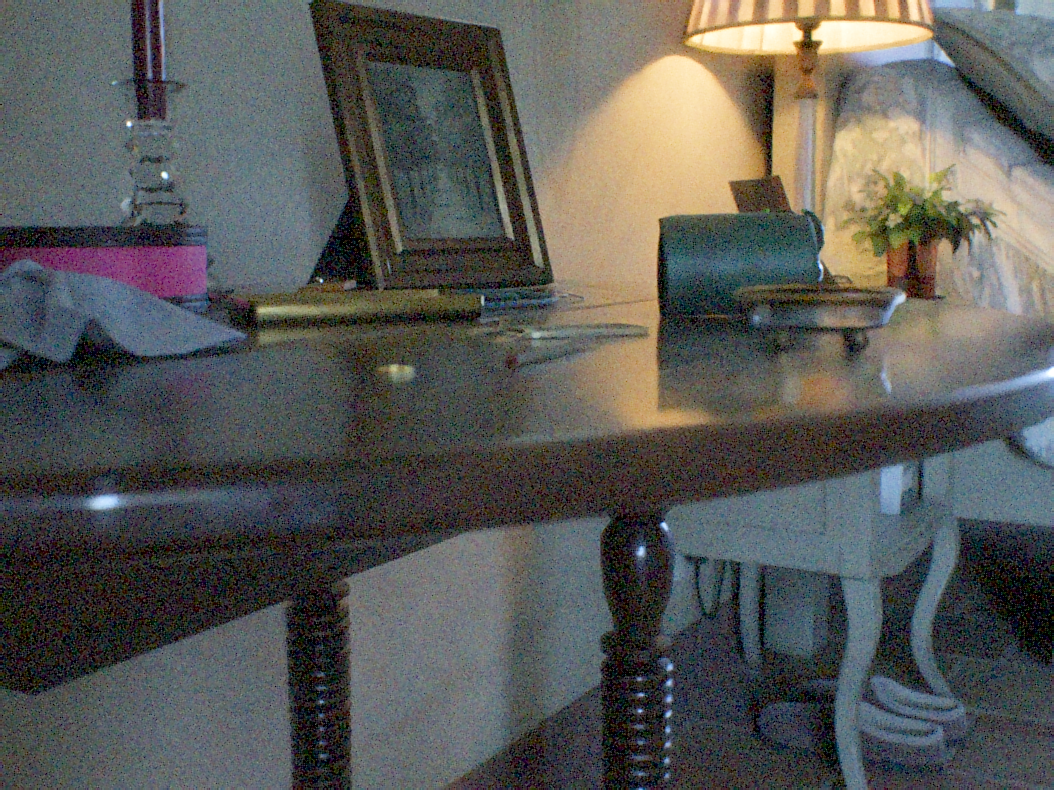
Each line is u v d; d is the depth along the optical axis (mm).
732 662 2343
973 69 2384
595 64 1800
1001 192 2179
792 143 2267
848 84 2313
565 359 509
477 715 1631
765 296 532
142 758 1148
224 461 296
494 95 1063
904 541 1869
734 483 352
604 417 359
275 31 1241
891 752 1868
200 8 1156
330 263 1071
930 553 3104
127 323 580
